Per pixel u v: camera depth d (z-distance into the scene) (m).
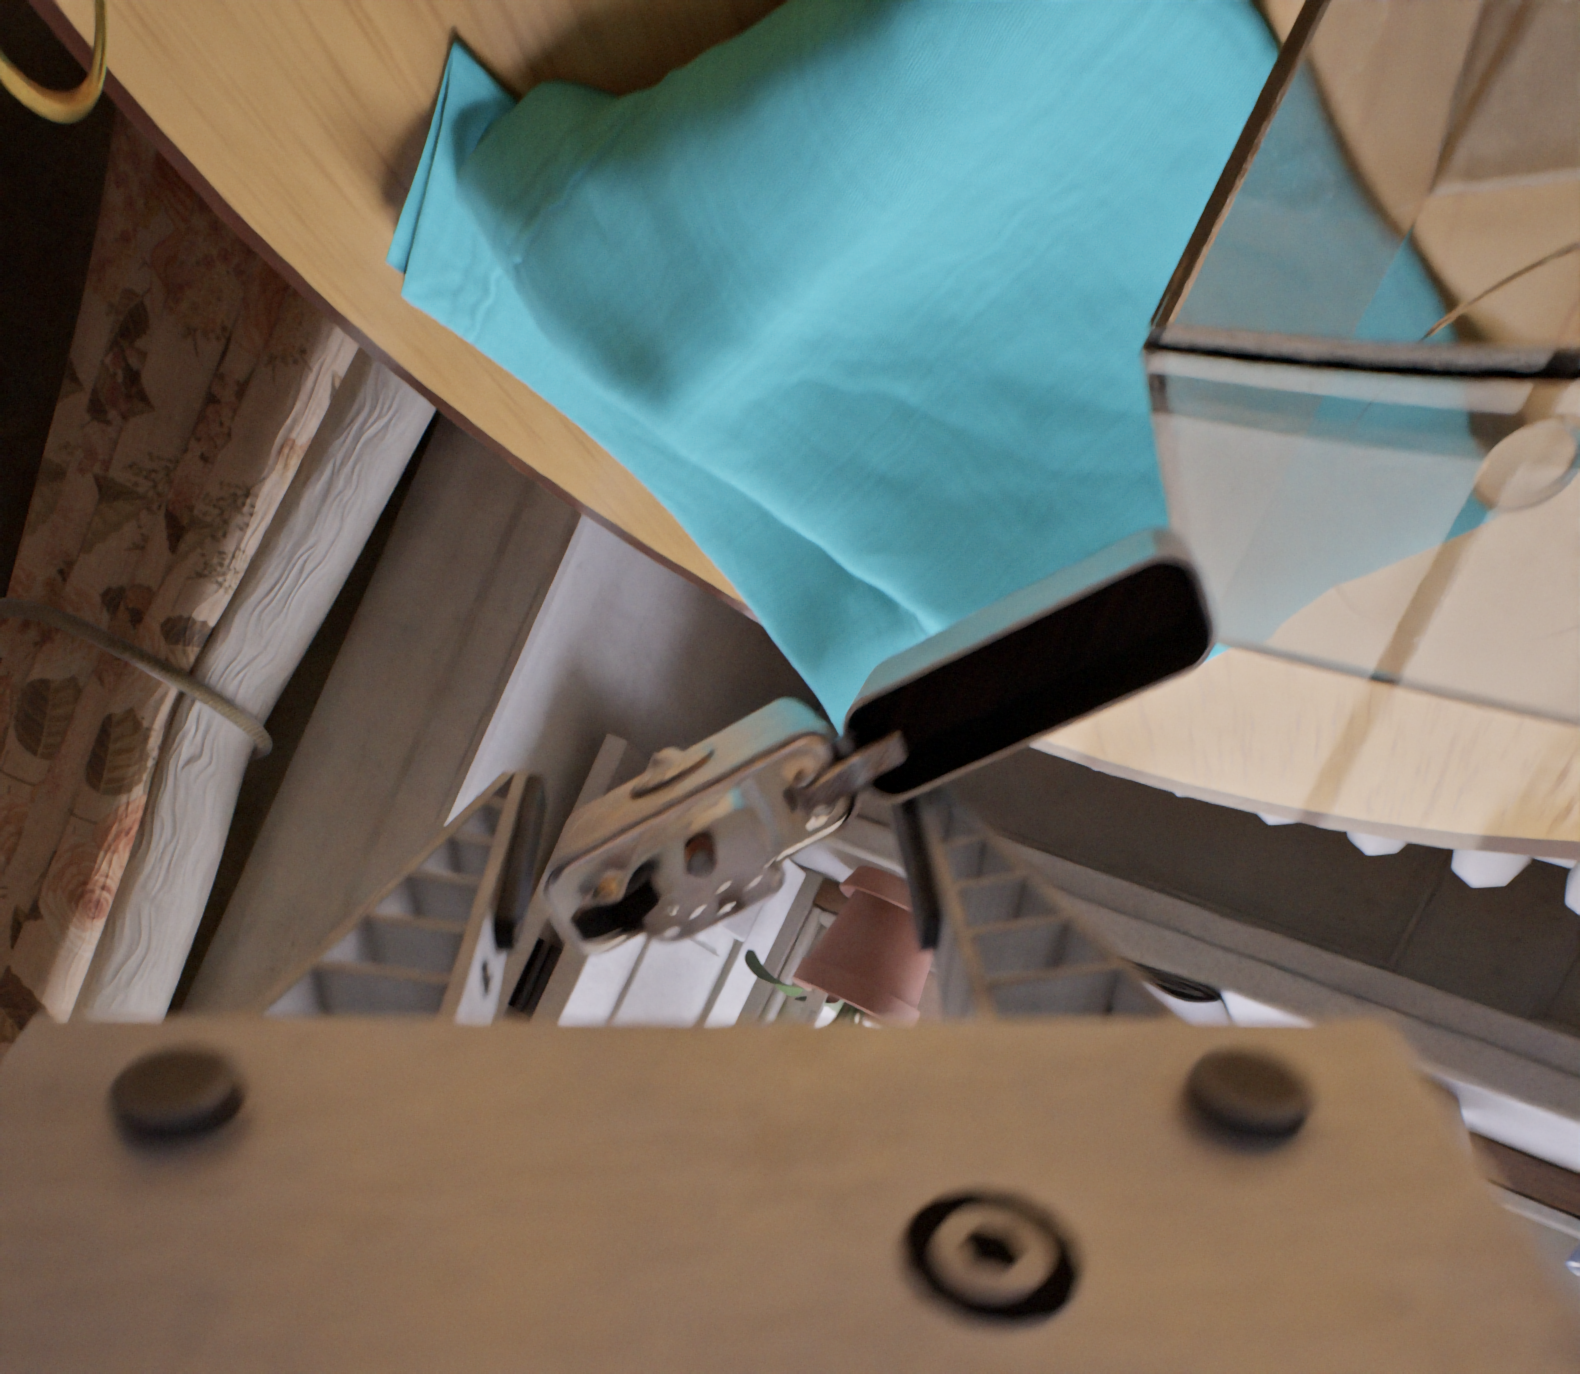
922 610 0.323
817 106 0.225
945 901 0.125
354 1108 0.061
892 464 0.299
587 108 0.281
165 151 0.432
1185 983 0.897
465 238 0.353
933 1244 0.055
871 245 0.246
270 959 0.931
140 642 0.810
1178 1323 0.052
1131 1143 0.060
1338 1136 0.061
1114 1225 0.056
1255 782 0.496
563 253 0.297
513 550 0.893
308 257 0.442
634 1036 0.066
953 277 0.260
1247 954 0.898
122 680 0.812
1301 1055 0.065
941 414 0.288
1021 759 1.152
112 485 0.840
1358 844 0.762
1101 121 0.221
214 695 0.818
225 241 0.823
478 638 0.896
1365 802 0.466
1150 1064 0.065
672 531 0.525
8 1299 0.052
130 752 0.809
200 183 0.438
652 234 0.273
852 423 0.294
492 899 0.124
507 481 0.894
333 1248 0.054
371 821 0.909
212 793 0.848
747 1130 0.060
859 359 0.281
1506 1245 0.056
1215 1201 0.057
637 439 0.407
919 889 0.130
